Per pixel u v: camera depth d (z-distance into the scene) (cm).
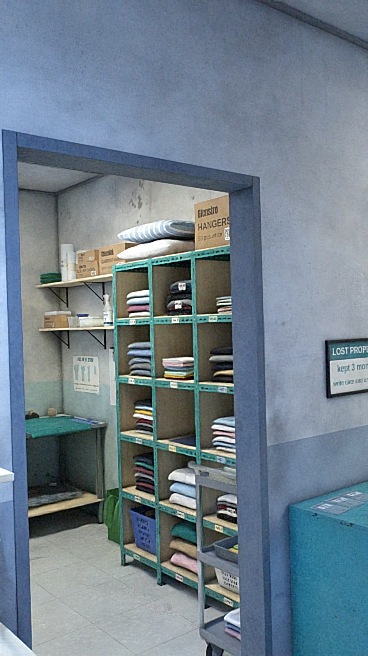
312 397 241.3
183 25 201.8
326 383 246.6
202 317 328.1
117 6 185.5
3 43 162.7
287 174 233.3
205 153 207.3
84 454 513.3
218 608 333.2
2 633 151.6
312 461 240.9
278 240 229.8
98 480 481.9
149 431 380.4
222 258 347.7
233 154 215.5
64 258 500.6
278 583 227.9
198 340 335.8
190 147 203.1
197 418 333.4
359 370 260.3
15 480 163.1
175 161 198.6
